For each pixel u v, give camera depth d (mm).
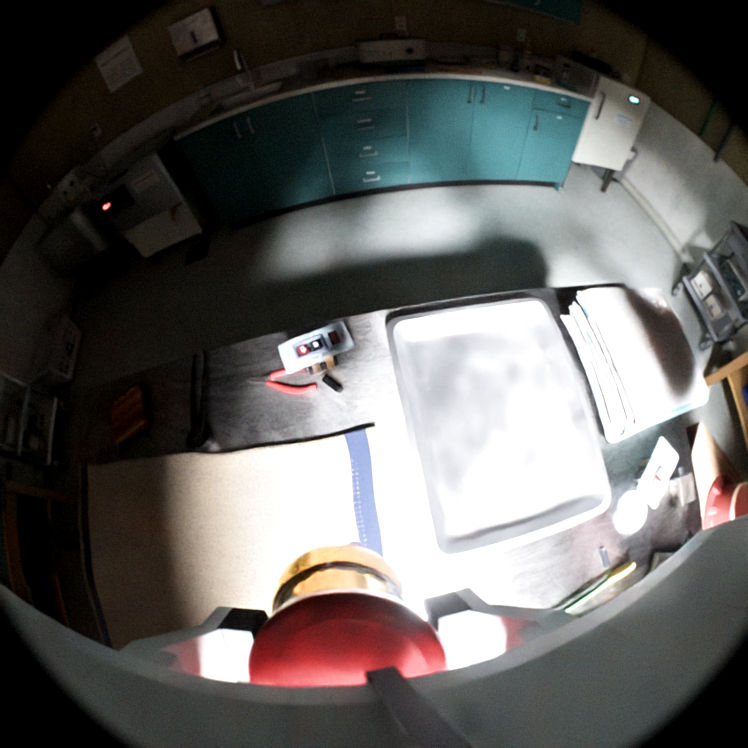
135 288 1822
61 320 1453
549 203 1803
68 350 1553
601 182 1949
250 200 1644
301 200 1752
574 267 1573
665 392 323
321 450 428
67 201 1243
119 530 393
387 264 1638
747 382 942
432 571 366
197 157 1227
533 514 377
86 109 742
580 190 1881
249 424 459
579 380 445
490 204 1799
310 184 1650
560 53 1040
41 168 860
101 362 1605
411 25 991
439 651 50
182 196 1466
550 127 1317
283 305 1591
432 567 369
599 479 364
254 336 1536
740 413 898
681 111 808
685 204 1315
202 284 1724
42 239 1248
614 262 1584
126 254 2034
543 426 422
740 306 902
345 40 1073
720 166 767
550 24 804
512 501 388
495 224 1721
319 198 1769
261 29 852
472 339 480
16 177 702
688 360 336
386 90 1121
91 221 1360
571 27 766
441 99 1191
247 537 390
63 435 1427
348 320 511
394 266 1629
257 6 667
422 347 481
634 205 1838
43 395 1203
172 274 1807
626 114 1069
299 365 427
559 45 970
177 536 391
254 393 477
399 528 392
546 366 455
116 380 515
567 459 401
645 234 1695
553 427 420
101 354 1632
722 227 1028
